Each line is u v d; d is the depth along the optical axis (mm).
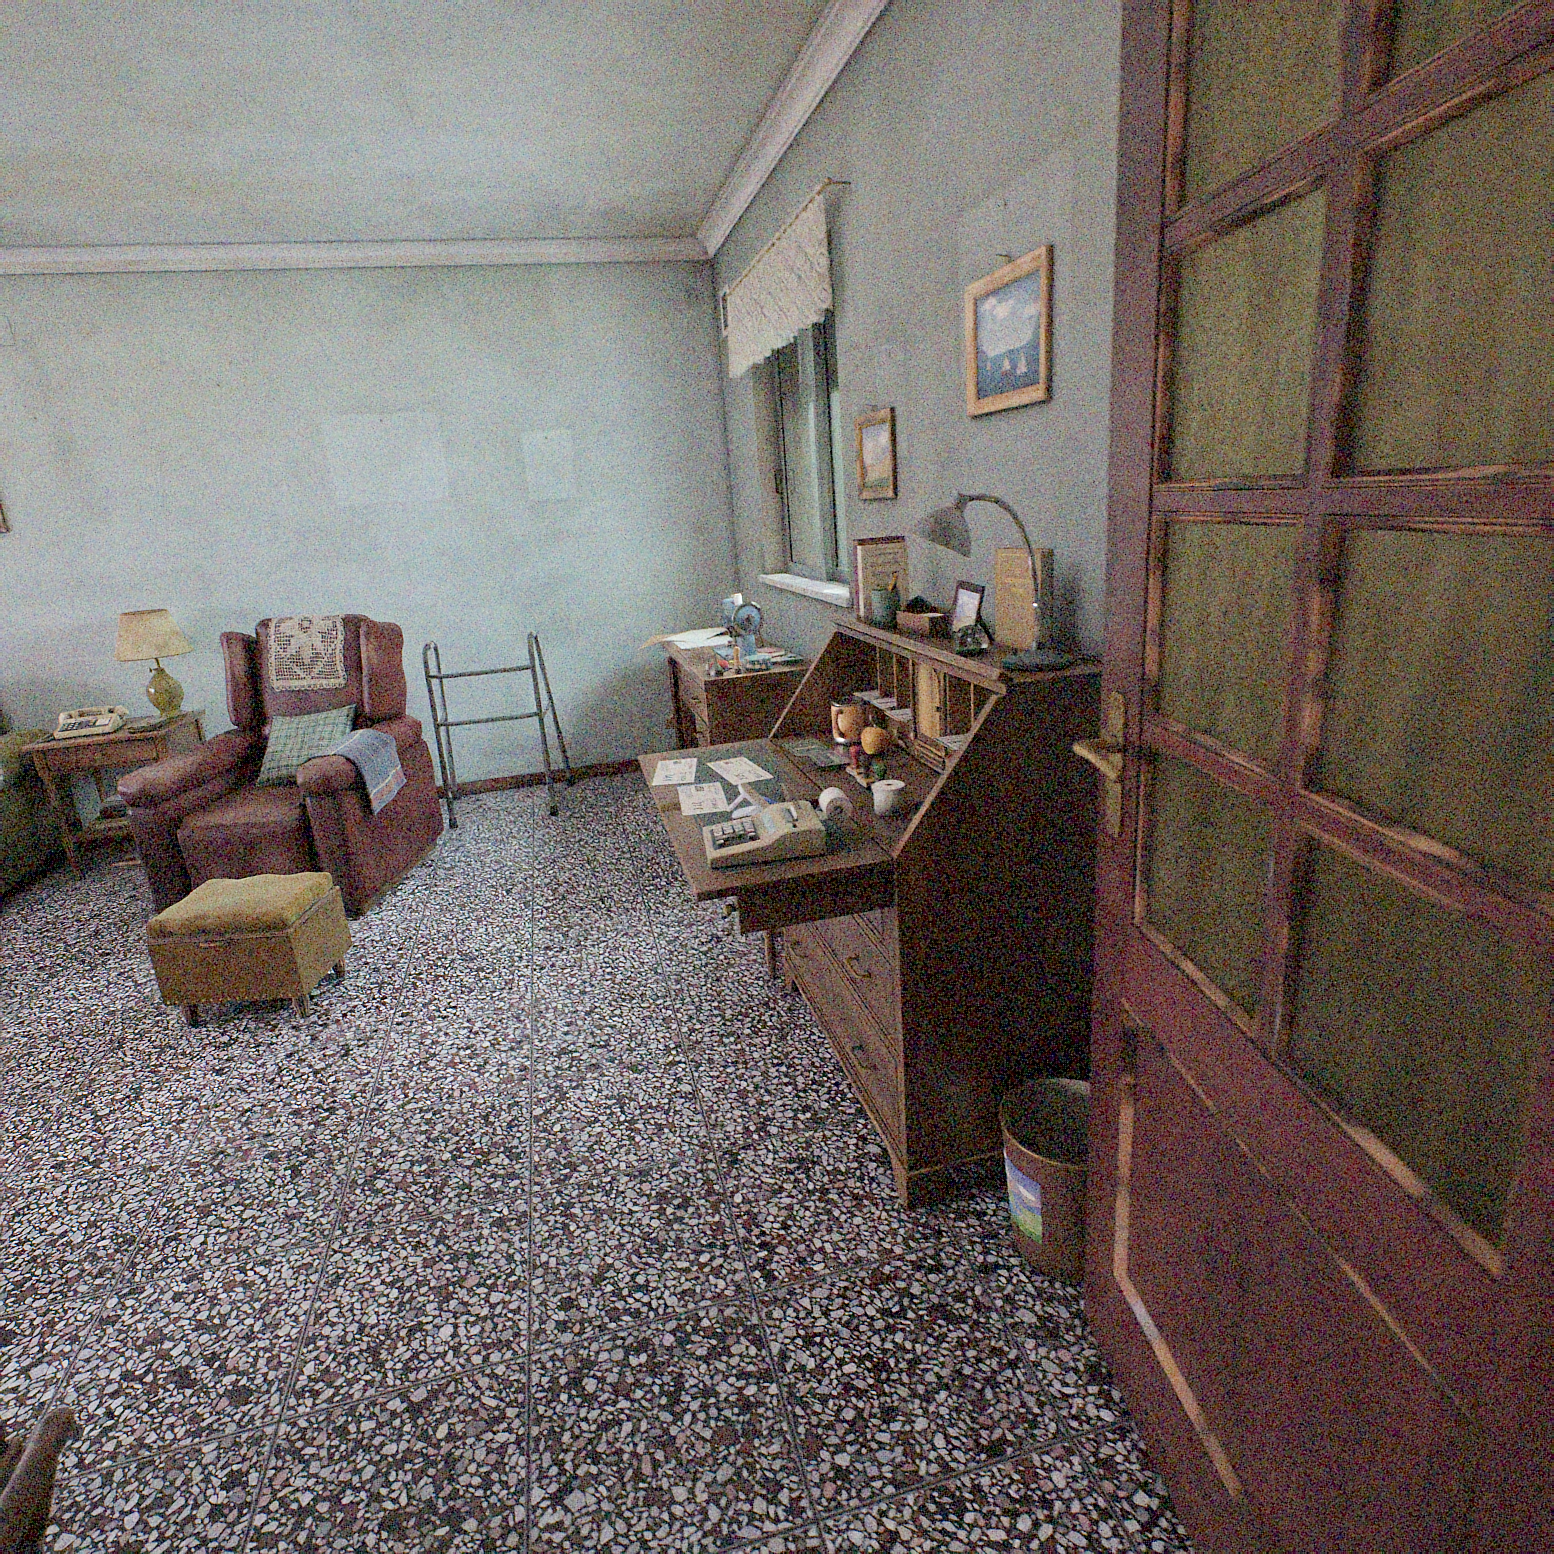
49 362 3916
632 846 3900
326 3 2184
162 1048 2622
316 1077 2425
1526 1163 624
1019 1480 1318
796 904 1611
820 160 2814
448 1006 2728
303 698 3789
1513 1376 652
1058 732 1625
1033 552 1635
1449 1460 739
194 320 4002
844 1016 2107
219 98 2613
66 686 4247
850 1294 1645
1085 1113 1760
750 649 3729
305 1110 2290
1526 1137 627
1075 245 1632
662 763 2315
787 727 2475
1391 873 733
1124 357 1097
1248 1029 970
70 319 3895
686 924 3139
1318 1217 867
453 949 3089
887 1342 1547
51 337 3896
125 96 2559
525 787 4867
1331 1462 901
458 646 4620
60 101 2559
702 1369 1524
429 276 4173
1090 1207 1479
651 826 4126
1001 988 1740
